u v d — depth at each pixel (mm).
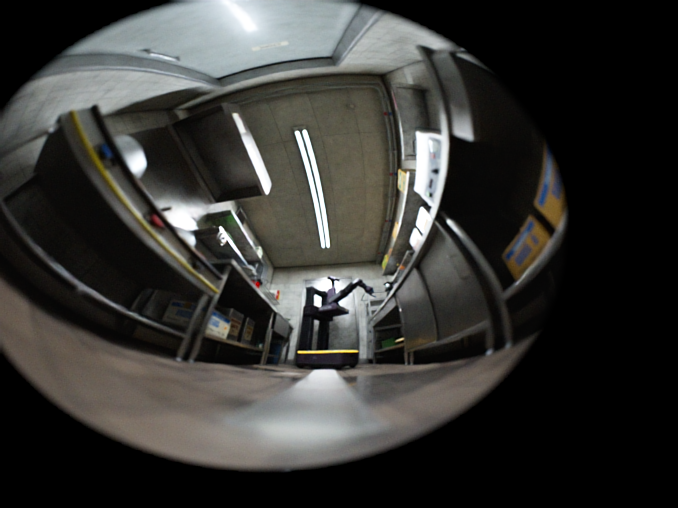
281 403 188
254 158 1630
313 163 2009
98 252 788
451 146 354
